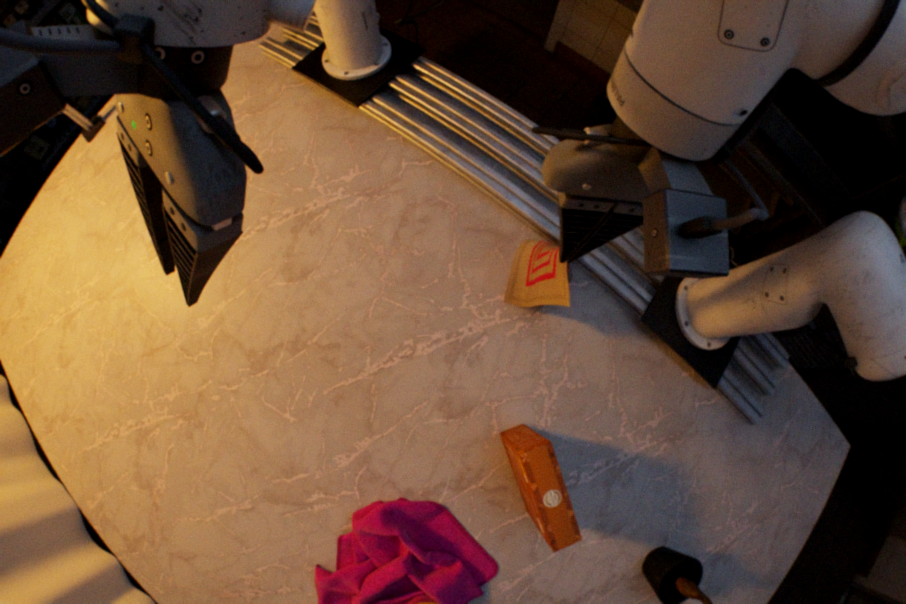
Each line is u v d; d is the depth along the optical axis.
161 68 0.076
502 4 1.622
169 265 0.232
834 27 0.063
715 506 0.459
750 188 0.139
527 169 0.516
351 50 0.486
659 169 0.162
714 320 0.411
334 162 0.550
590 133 0.190
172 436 0.475
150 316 0.506
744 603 0.420
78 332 0.500
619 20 1.236
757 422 0.453
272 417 0.484
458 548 0.453
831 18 0.060
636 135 0.172
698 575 0.379
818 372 1.103
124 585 0.407
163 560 0.436
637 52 0.130
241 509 0.459
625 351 0.503
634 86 0.142
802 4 0.062
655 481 0.469
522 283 0.510
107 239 0.530
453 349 0.502
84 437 0.468
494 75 1.631
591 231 0.283
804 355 1.140
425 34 1.682
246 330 0.504
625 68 0.143
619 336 0.506
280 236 0.529
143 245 0.527
